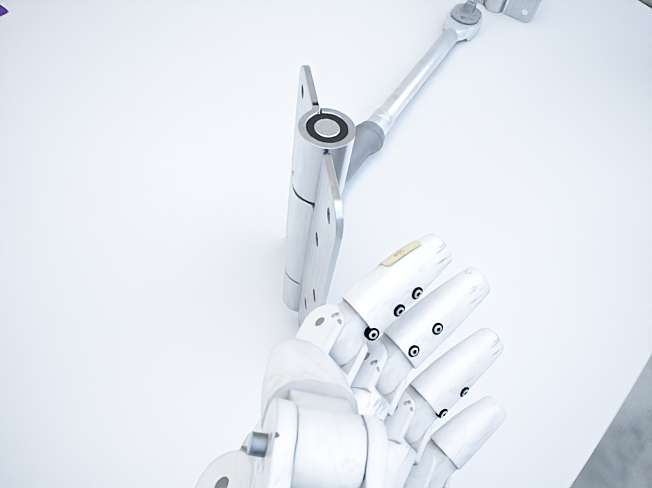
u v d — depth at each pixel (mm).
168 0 462
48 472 234
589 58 502
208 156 360
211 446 254
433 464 147
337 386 70
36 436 243
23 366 261
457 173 382
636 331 325
